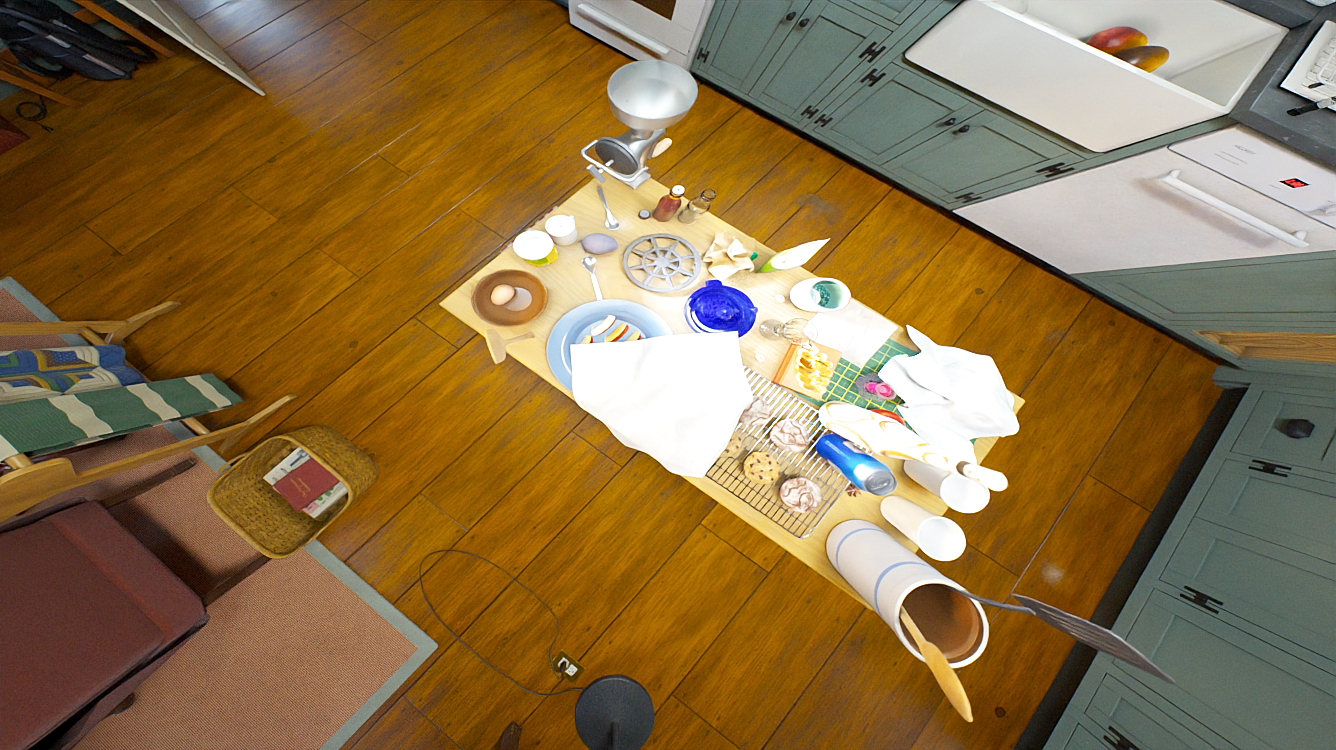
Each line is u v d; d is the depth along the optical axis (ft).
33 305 5.101
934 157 4.827
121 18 6.047
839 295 2.345
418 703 4.074
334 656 4.154
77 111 5.933
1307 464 4.032
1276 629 3.440
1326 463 3.951
